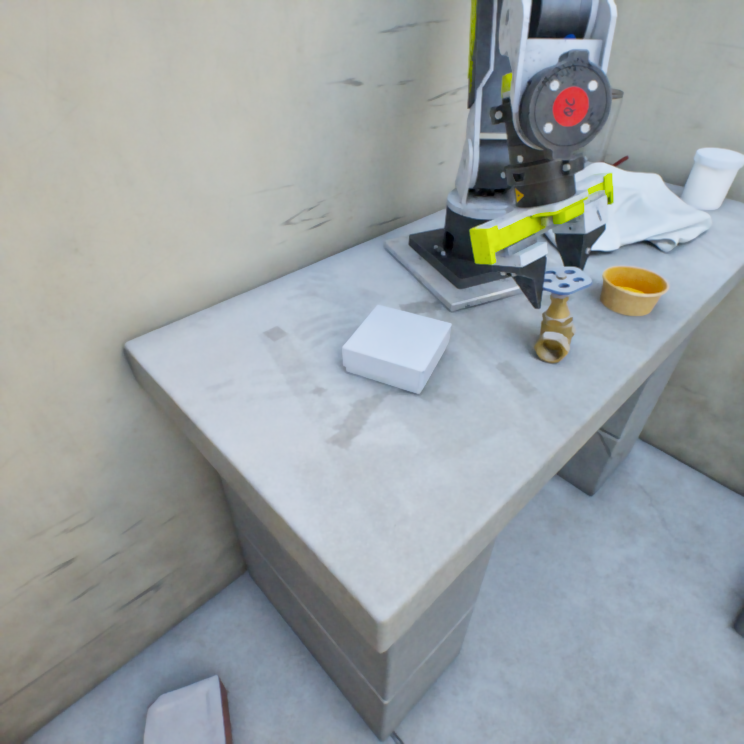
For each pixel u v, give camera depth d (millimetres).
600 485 1149
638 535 1077
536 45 389
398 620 355
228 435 463
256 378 524
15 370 507
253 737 797
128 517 711
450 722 814
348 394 506
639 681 862
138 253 537
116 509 688
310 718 817
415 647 618
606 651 898
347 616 386
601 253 745
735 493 1162
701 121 896
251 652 893
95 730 803
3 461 544
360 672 683
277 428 470
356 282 675
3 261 454
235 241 614
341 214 715
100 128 457
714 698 844
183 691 780
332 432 467
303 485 420
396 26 627
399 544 380
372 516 398
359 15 584
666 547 1055
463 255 667
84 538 674
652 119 950
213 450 469
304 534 386
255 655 889
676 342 637
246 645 901
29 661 712
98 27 421
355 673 707
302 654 891
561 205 454
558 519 1105
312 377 526
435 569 366
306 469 433
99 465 634
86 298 522
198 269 597
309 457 444
